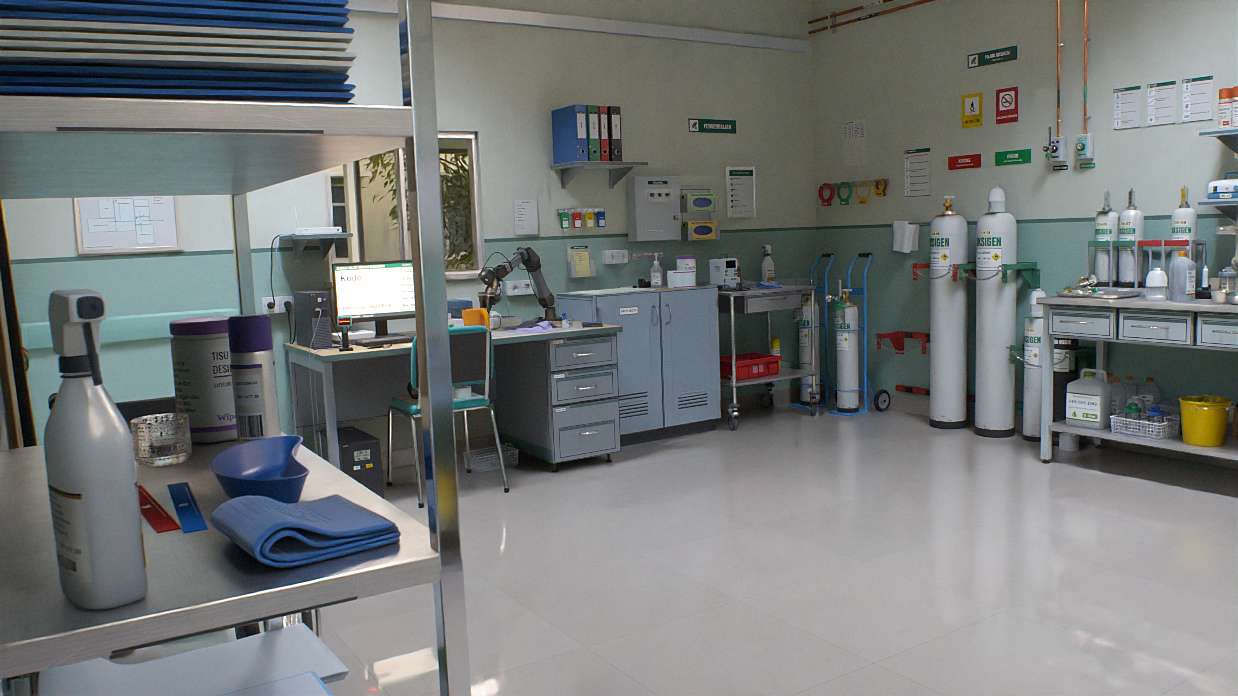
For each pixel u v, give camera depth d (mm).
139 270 4492
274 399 1323
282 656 1571
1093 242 4857
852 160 6448
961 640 2795
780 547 3700
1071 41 5029
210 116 767
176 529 1010
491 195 5444
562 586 3377
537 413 5067
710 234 6215
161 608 785
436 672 2728
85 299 753
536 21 5464
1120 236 4758
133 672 1530
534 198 5593
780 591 3248
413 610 3200
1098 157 4969
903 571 3383
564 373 4951
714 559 3596
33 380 4285
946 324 5621
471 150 5418
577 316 5521
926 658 2689
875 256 6363
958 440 5386
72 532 775
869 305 6450
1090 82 4963
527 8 5470
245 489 1062
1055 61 5121
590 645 2877
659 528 4003
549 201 5647
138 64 781
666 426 5666
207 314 4654
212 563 897
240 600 810
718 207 6219
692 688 2576
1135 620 2864
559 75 5616
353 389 5031
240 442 1313
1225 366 4517
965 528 3827
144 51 772
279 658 1564
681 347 5680
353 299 4804
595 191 5811
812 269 6634
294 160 1038
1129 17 4746
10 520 1062
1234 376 4485
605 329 5028
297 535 873
